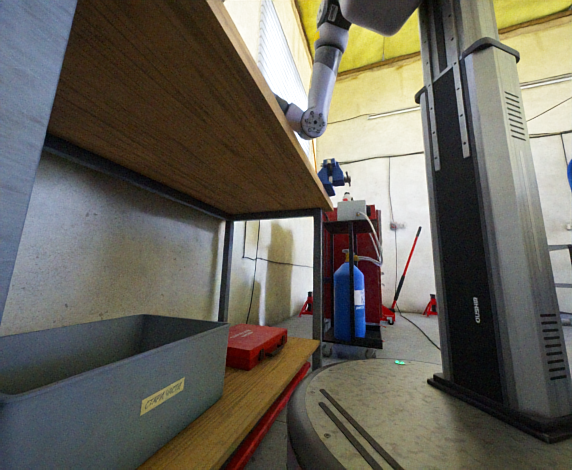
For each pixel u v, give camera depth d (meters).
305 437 0.304
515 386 0.345
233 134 0.596
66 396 0.266
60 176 0.714
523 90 3.240
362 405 0.378
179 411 0.427
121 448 0.325
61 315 0.704
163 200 1.065
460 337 0.423
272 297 2.166
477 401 0.387
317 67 0.747
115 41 0.363
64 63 0.405
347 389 0.431
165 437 0.397
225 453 0.392
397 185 3.599
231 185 0.941
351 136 4.006
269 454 0.608
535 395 0.334
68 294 0.722
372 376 0.491
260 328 1.027
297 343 1.024
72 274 0.733
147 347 0.658
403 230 3.456
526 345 0.346
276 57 2.382
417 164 3.552
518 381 0.344
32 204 0.652
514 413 0.341
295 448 0.301
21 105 0.174
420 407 0.377
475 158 0.423
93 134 0.615
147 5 0.313
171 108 0.508
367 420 0.339
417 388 0.443
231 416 0.485
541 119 3.108
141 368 0.355
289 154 0.687
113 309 0.844
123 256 0.885
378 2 0.548
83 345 0.539
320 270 1.145
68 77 0.434
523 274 0.361
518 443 0.300
